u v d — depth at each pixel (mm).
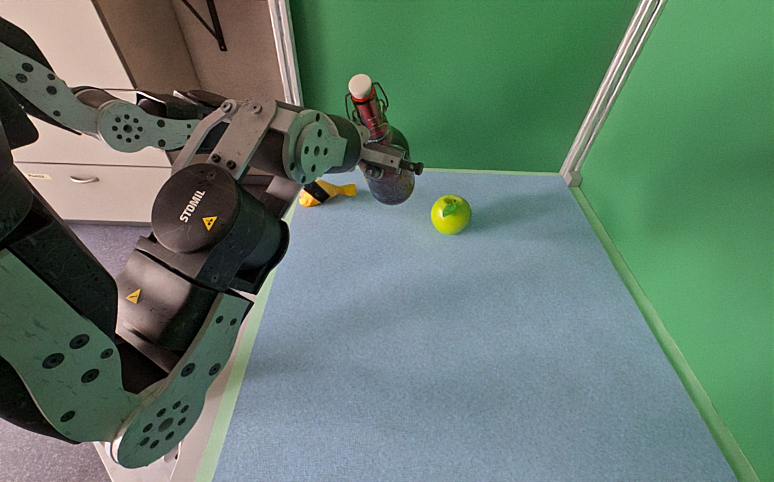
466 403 472
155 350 230
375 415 458
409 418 457
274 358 509
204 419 455
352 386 484
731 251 465
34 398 157
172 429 235
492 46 668
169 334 211
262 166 265
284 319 555
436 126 789
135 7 1164
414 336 540
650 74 619
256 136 234
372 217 731
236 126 240
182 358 223
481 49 672
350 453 427
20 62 317
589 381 499
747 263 444
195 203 224
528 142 814
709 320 493
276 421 450
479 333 547
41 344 151
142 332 215
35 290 141
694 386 502
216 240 215
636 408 474
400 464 420
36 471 1011
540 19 634
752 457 431
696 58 528
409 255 659
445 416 460
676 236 553
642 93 637
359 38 663
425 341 535
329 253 656
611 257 675
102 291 170
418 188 806
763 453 419
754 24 446
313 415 456
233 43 1470
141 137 424
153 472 608
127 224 1721
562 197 798
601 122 744
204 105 492
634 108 656
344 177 827
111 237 1669
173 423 233
